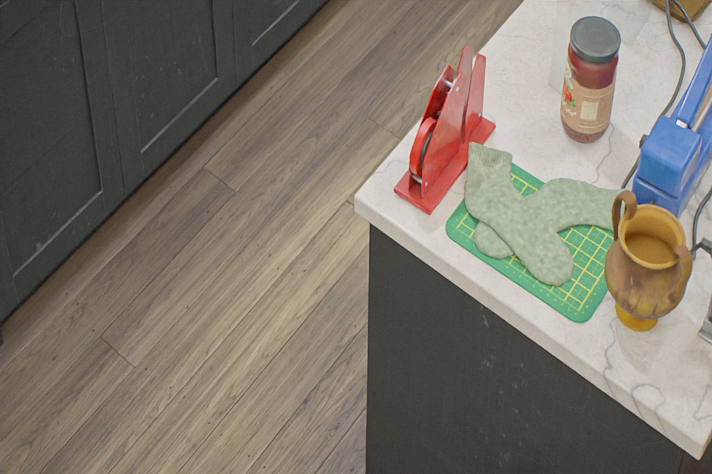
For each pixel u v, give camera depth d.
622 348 1.886
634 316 1.858
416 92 3.657
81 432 2.959
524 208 2.024
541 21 2.330
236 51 3.472
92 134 3.099
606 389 1.869
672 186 1.982
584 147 2.137
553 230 2.001
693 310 1.930
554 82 2.232
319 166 3.478
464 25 3.835
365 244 3.312
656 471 1.882
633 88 2.225
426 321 2.096
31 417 2.983
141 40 3.129
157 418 2.985
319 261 3.276
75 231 3.162
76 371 3.063
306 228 3.343
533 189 2.073
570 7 2.355
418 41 3.790
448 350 2.092
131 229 3.337
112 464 2.908
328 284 3.231
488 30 3.823
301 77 3.692
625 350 1.884
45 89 2.903
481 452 2.159
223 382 3.048
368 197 2.065
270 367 3.075
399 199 2.062
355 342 3.122
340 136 3.548
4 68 2.769
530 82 2.232
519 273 1.967
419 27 3.828
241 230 3.337
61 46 2.897
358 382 3.051
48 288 3.216
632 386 1.845
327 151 3.513
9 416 2.984
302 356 3.096
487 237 1.998
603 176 2.097
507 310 1.940
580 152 2.130
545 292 1.945
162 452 2.929
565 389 1.938
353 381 3.053
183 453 2.928
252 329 3.144
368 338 2.232
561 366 1.920
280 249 3.299
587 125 2.108
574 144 2.141
